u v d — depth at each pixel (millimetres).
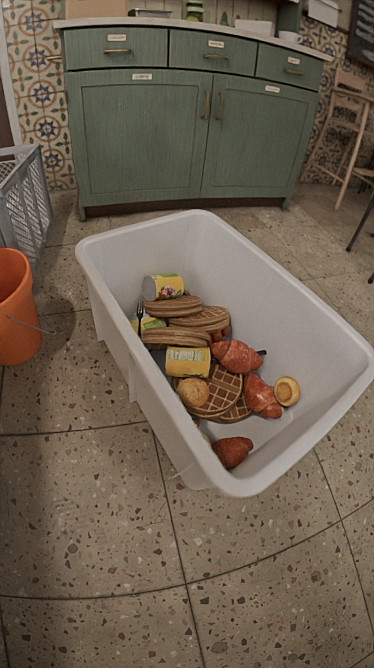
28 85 1121
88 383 700
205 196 1277
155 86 883
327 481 462
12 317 596
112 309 463
